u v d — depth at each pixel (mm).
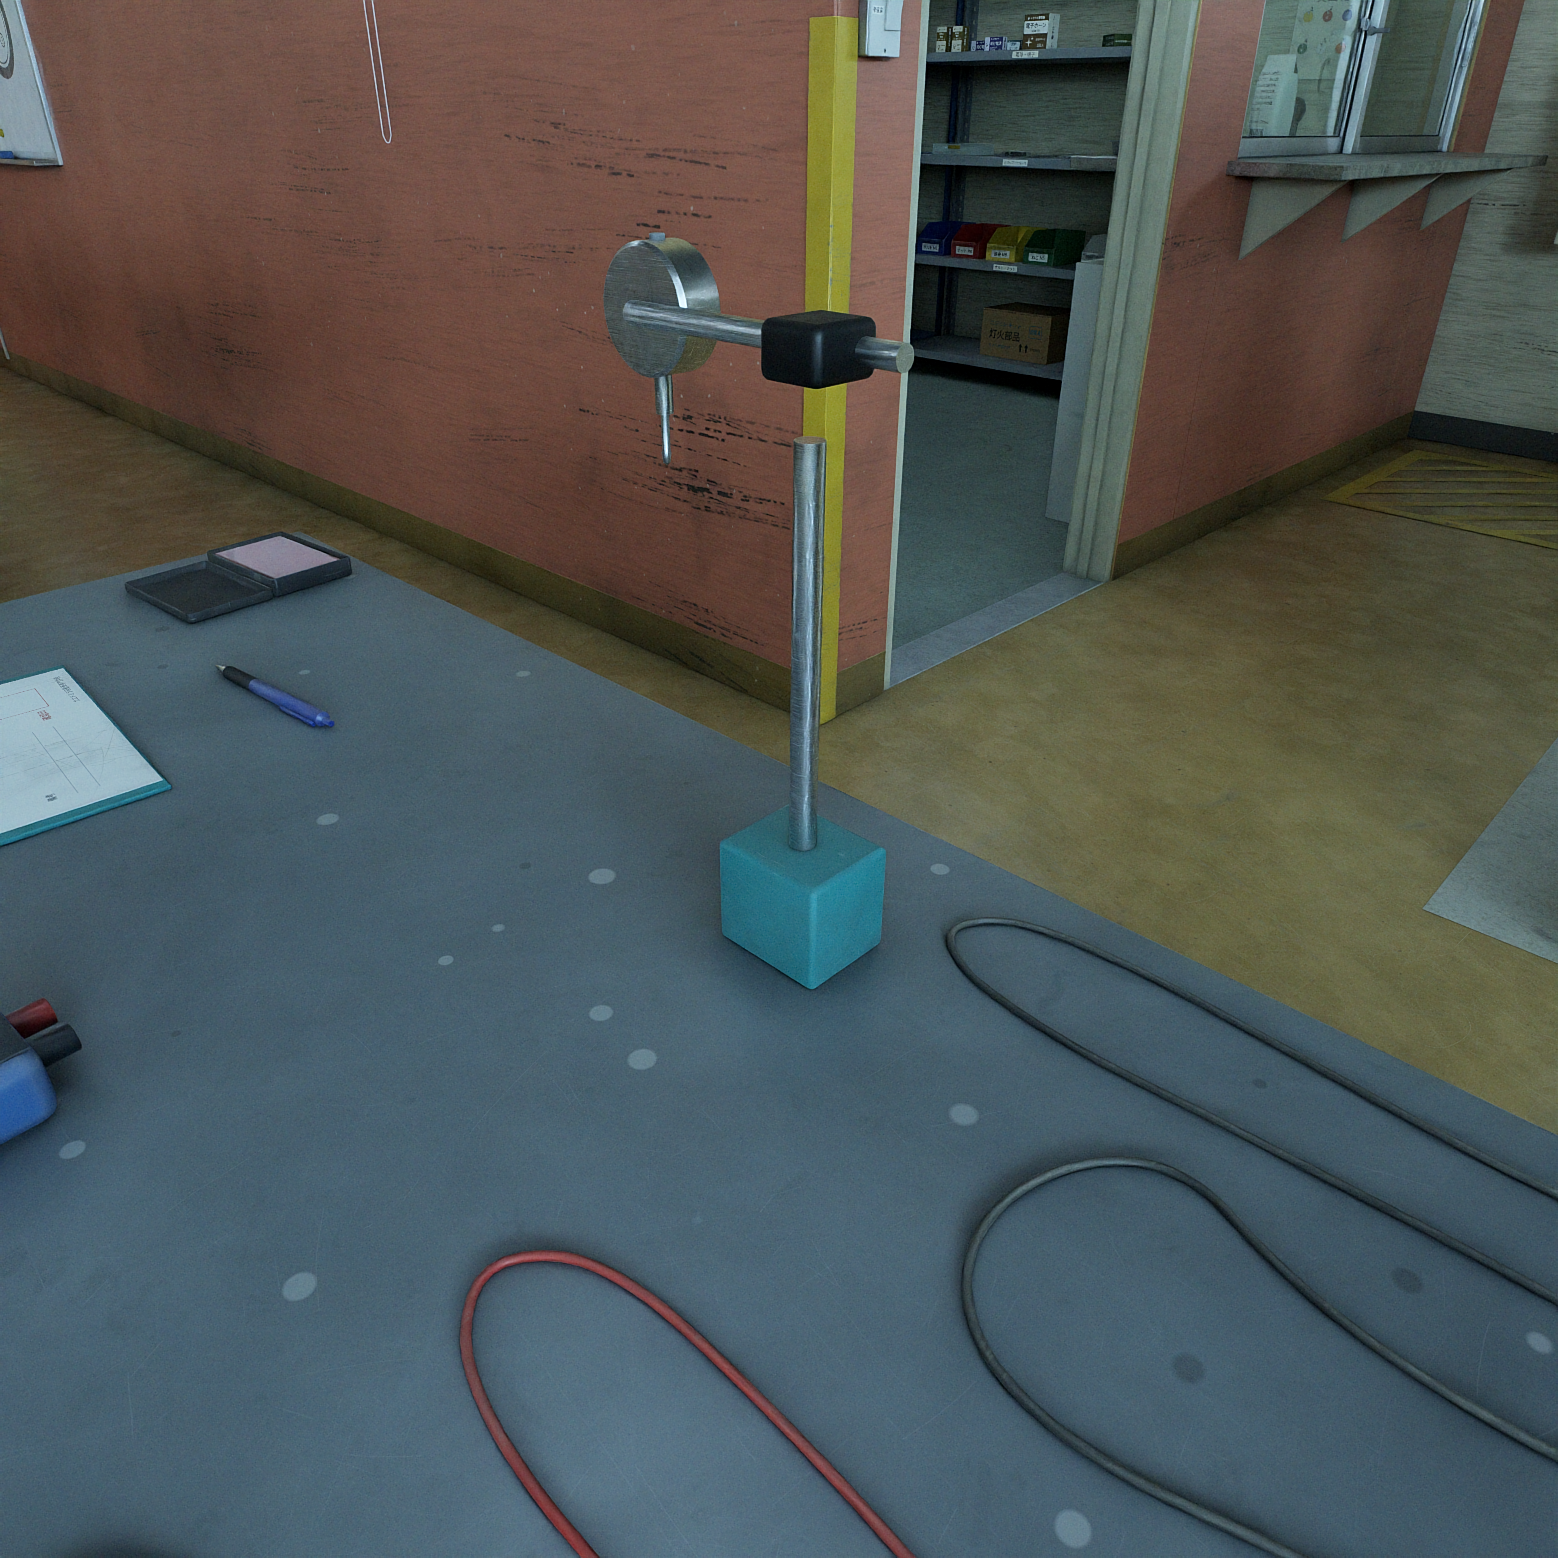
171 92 3281
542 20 2128
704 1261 391
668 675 2510
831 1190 417
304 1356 360
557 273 2364
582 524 2624
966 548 3242
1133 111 2521
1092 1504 322
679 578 2447
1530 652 2634
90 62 3597
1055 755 2203
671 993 510
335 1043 482
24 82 4029
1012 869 1871
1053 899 572
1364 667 2558
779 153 1861
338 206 2867
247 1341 364
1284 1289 382
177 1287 381
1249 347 3118
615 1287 382
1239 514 3480
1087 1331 369
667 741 714
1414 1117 443
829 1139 438
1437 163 2911
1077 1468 331
